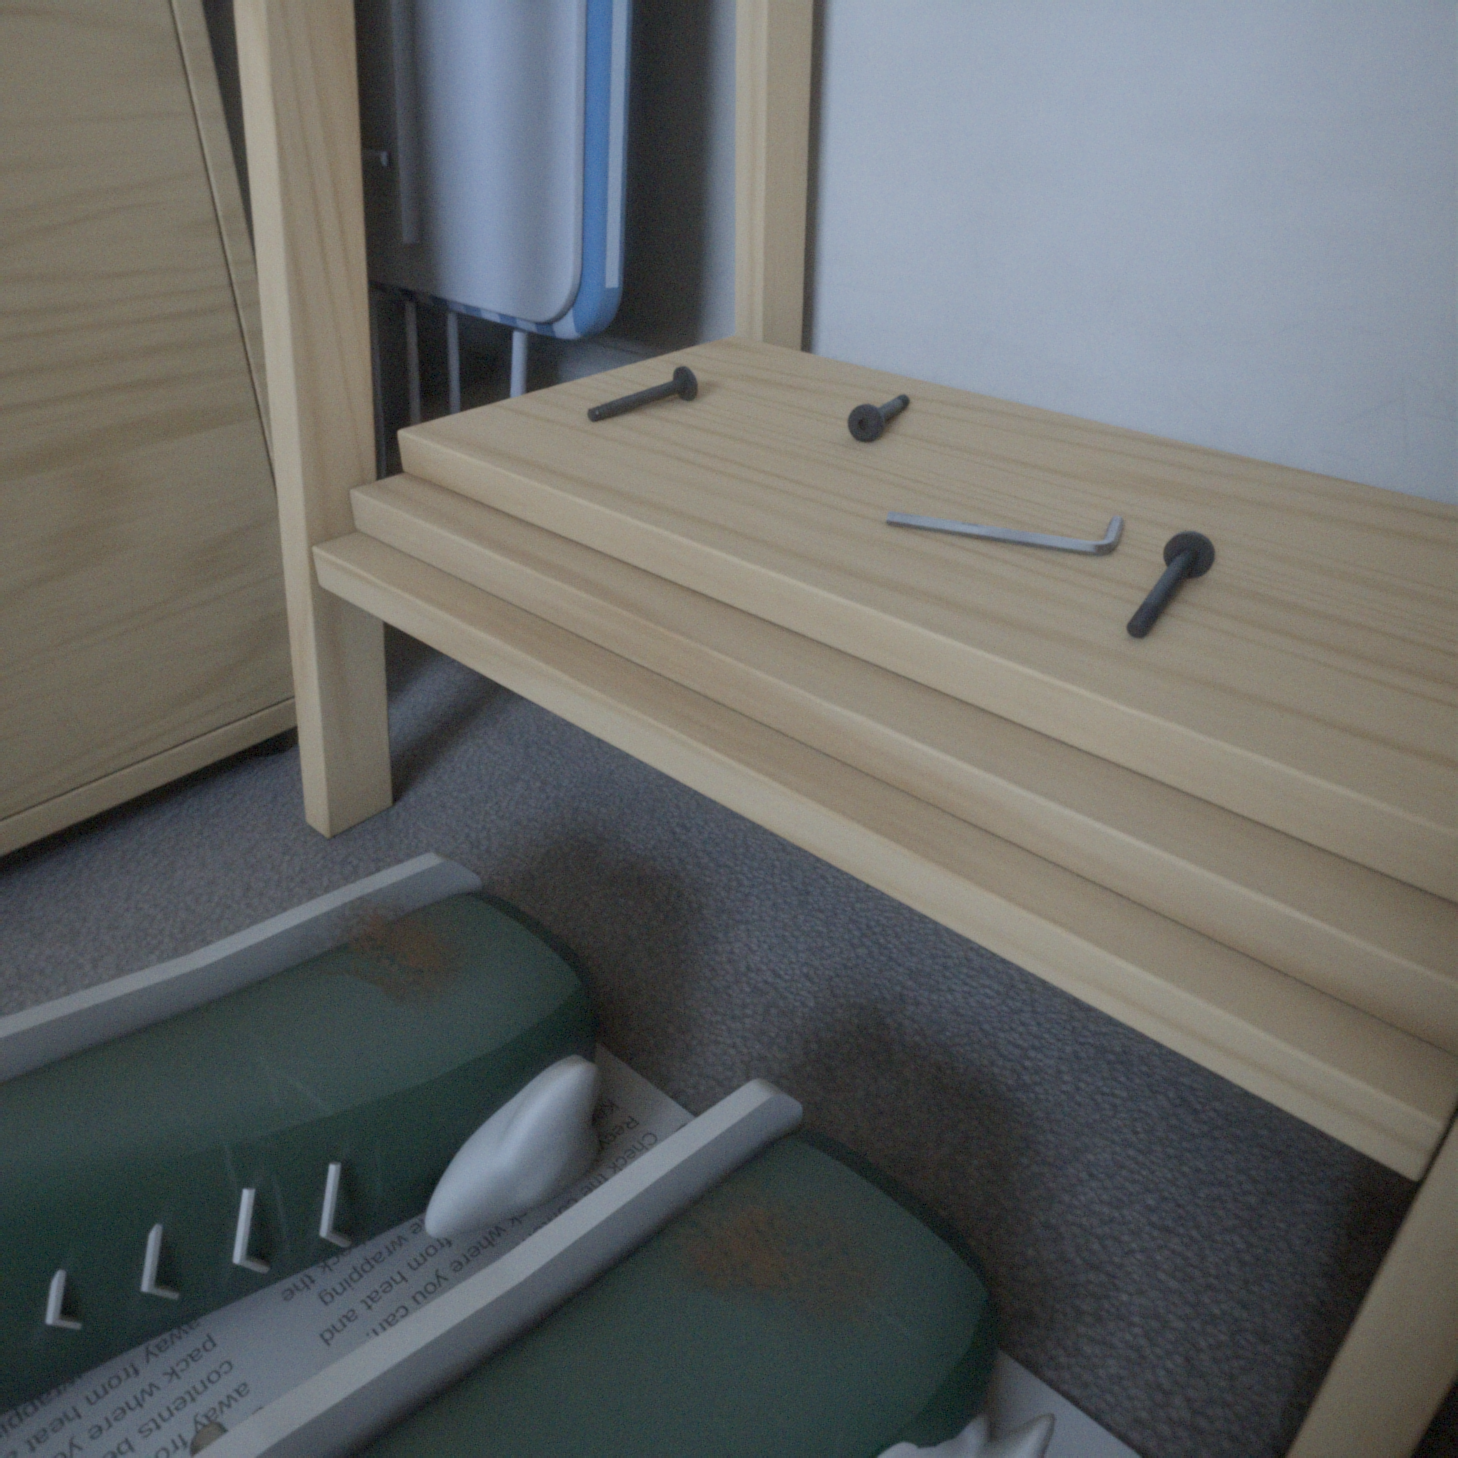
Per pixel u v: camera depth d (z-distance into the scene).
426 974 0.360
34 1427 0.315
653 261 0.737
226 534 0.512
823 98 0.611
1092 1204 0.375
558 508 0.426
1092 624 0.336
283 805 0.555
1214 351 0.529
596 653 0.395
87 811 0.510
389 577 0.445
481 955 0.375
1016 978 0.460
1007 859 0.303
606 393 0.522
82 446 0.455
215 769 0.580
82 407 0.450
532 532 0.436
